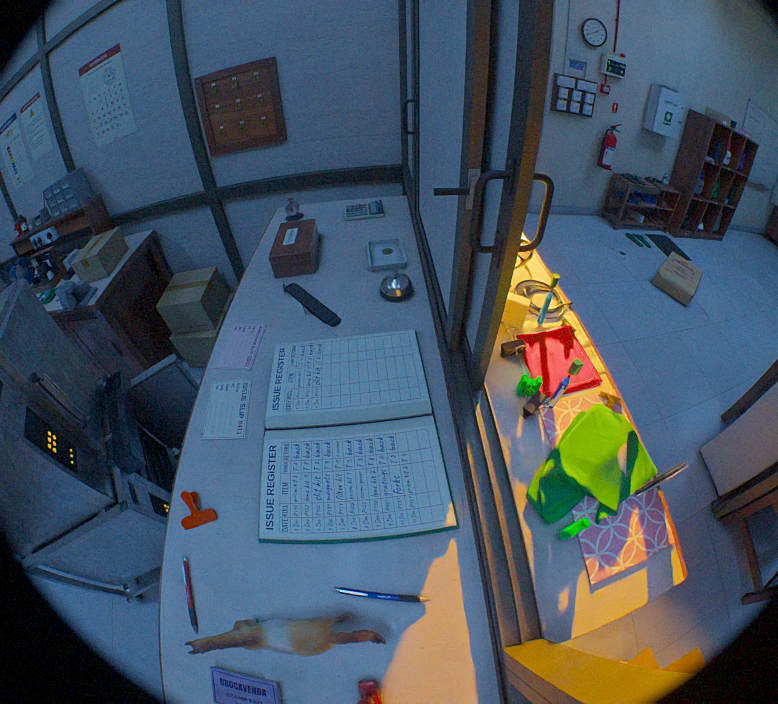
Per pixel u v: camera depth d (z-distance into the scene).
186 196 1.345
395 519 0.414
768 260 2.723
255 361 0.652
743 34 1.276
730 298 2.103
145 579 0.746
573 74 2.089
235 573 0.333
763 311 1.950
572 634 0.253
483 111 0.338
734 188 2.531
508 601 0.308
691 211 2.764
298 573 0.350
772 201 2.833
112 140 1.038
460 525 0.414
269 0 0.817
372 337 0.681
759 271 2.485
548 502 0.405
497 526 0.399
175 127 1.110
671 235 2.926
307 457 0.487
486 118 0.380
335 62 1.066
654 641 0.522
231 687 0.168
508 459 0.492
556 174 2.787
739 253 2.771
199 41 0.865
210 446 0.497
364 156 1.383
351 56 1.056
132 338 1.273
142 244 1.316
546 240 2.694
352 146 1.342
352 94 1.175
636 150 2.578
